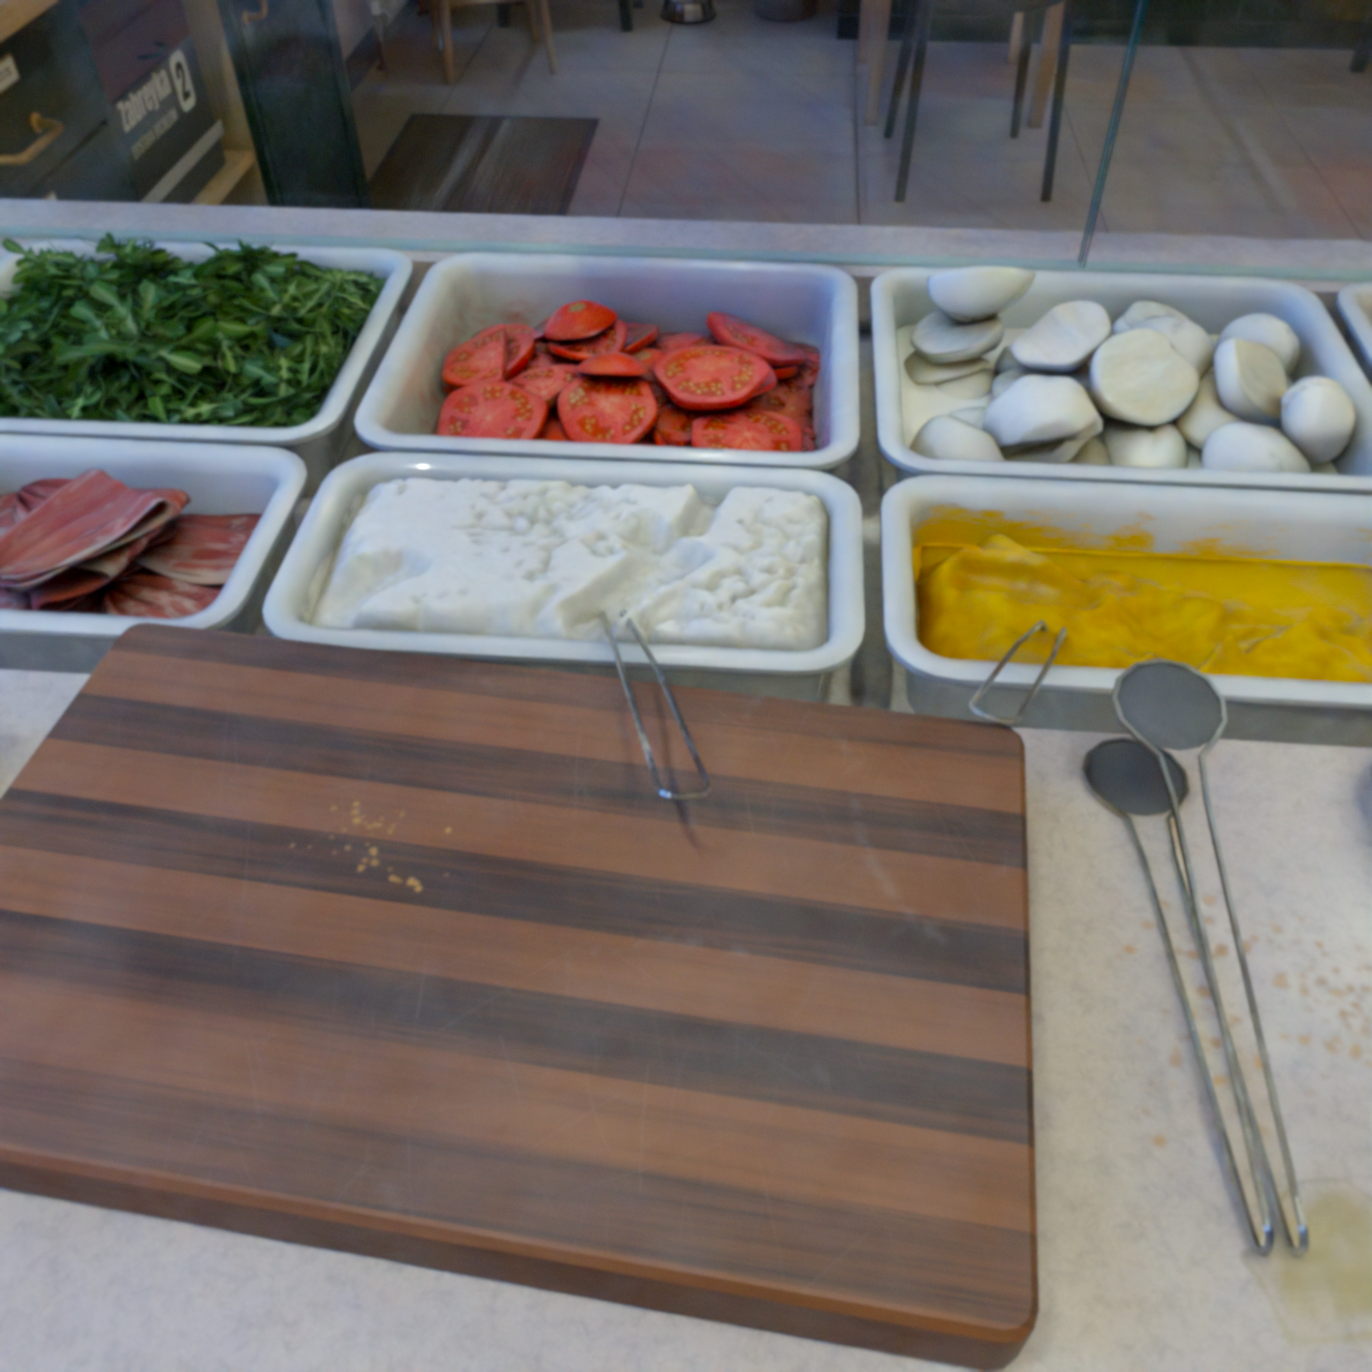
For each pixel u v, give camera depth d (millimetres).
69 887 507
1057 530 735
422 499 721
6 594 705
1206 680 551
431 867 513
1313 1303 423
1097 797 579
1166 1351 413
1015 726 663
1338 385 780
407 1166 424
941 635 679
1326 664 652
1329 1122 469
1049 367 822
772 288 929
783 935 488
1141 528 730
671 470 742
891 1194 416
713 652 630
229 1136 432
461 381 868
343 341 897
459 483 733
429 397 876
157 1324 421
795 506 715
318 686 589
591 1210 413
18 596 705
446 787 544
